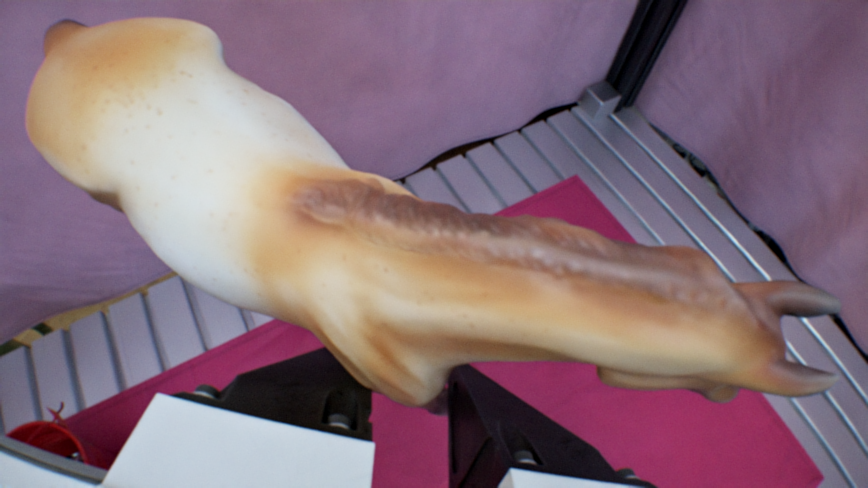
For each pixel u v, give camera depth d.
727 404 0.458
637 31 0.571
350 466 0.080
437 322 0.078
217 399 0.087
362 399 0.106
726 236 0.576
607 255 0.062
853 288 0.492
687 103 0.603
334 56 0.403
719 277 0.060
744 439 0.440
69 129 0.087
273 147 0.095
